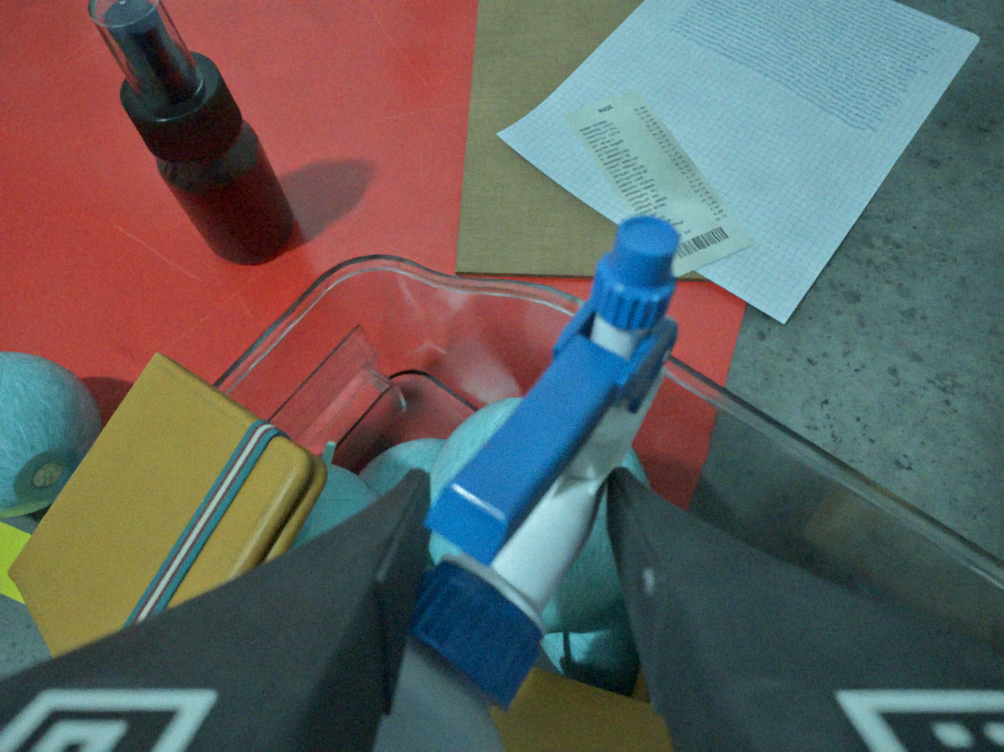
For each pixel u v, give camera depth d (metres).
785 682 0.070
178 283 0.415
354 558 0.105
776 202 0.423
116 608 0.197
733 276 0.401
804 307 0.399
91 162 0.459
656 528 0.115
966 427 0.364
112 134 0.470
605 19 0.499
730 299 0.400
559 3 0.508
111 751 0.063
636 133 0.450
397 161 0.452
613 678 0.256
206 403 0.221
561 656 0.266
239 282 0.414
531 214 0.425
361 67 0.491
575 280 0.408
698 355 0.385
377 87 0.482
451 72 0.486
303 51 0.500
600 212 0.422
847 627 0.081
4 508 0.314
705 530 0.114
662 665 0.101
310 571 0.100
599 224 0.420
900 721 0.064
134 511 0.214
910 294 0.400
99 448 0.244
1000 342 0.385
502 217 0.425
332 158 0.455
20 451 0.305
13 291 0.416
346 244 0.424
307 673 0.075
